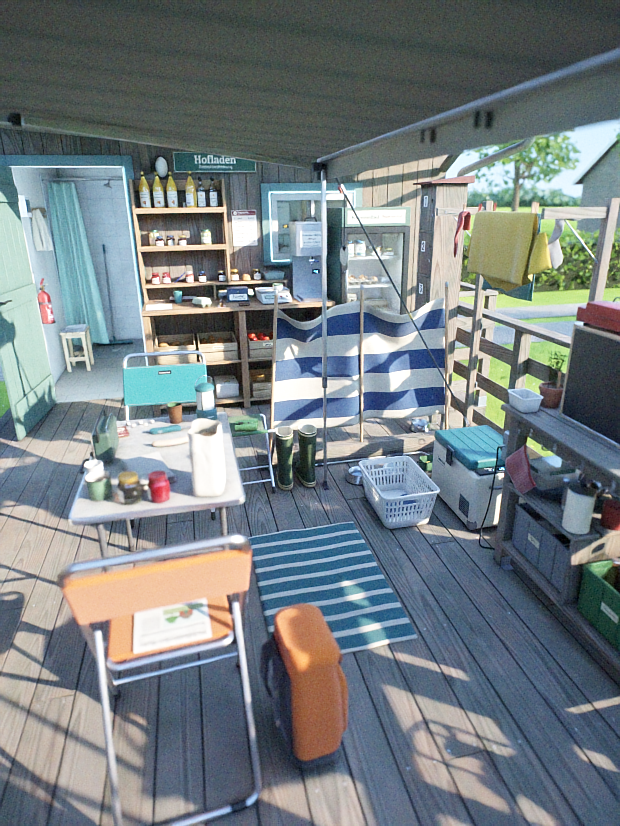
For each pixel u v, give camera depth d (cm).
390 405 376.9
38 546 285.9
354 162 233.9
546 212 226.4
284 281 489.1
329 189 486.8
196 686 200.9
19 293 422.6
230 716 188.9
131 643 160.7
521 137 119.5
